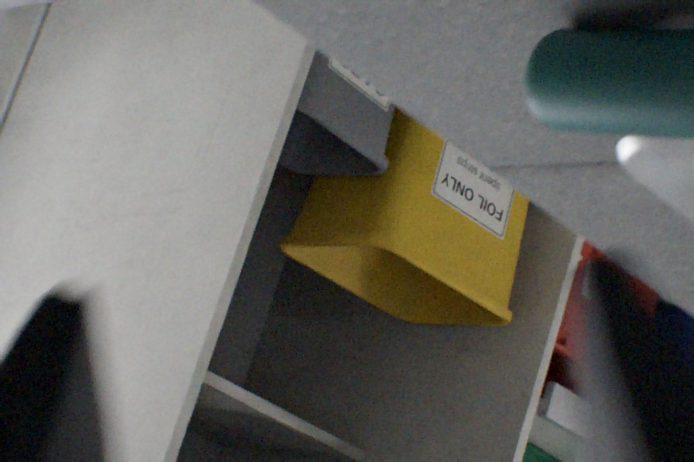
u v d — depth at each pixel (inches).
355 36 21.66
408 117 103.45
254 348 123.78
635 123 18.55
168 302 92.31
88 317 4.27
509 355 108.21
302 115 105.50
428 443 109.57
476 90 22.08
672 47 18.13
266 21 96.97
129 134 101.14
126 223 97.70
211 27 100.22
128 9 106.81
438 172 103.03
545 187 24.43
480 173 105.40
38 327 4.13
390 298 111.89
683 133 18.27
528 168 24.02
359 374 116.07
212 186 93.98
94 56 107.12
